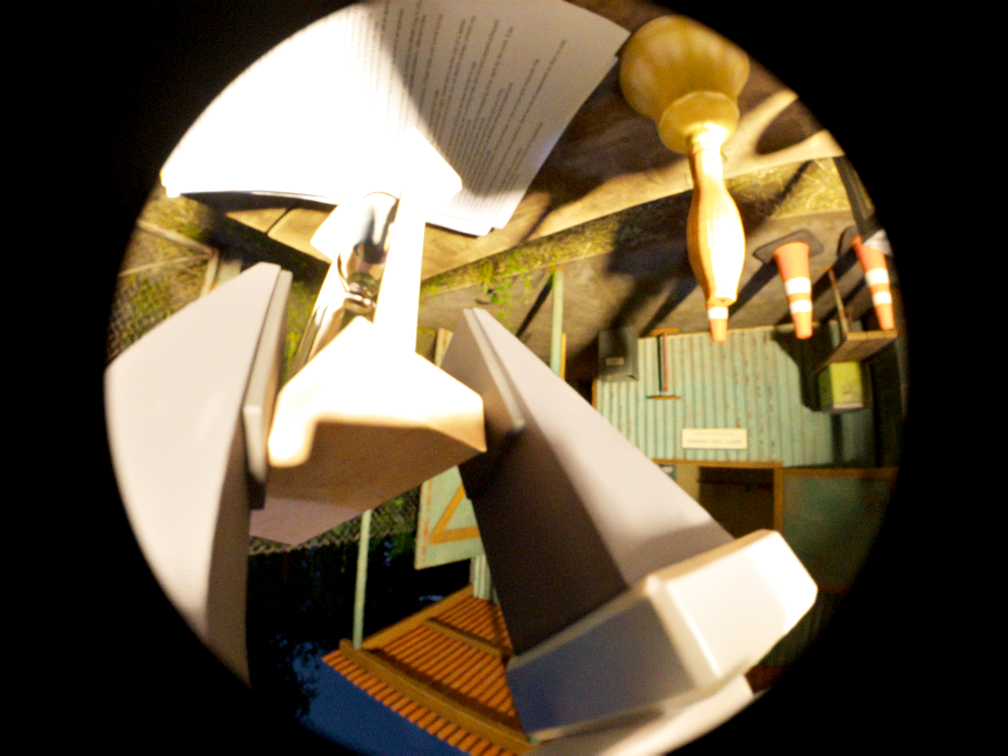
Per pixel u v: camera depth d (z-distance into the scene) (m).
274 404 0.051
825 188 1.154
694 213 0.159
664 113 0.171
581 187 0.302
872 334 1.441
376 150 0.253
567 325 2.874
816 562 1.919
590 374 4.560
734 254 0.147
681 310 2.427
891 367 1.773
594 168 0.279
